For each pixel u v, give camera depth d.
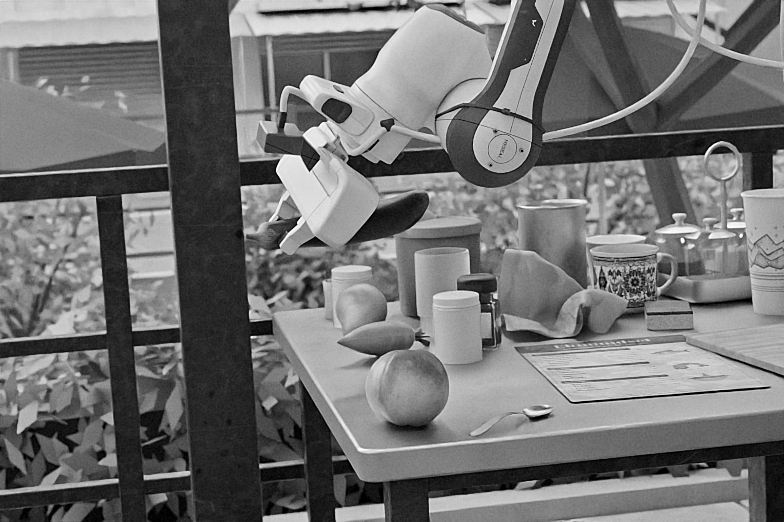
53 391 3.388
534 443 1.370
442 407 1.409
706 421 1.399
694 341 1.715
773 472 2.224
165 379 3.884
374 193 1.568
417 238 1.985
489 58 1.608
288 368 3.447
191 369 2.118
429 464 1.353
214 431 2.136
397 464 1.347
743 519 3.402
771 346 1.644
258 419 3.426
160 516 3.573
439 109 1.605
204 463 2.139
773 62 1.616
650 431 1.390
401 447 1.349
